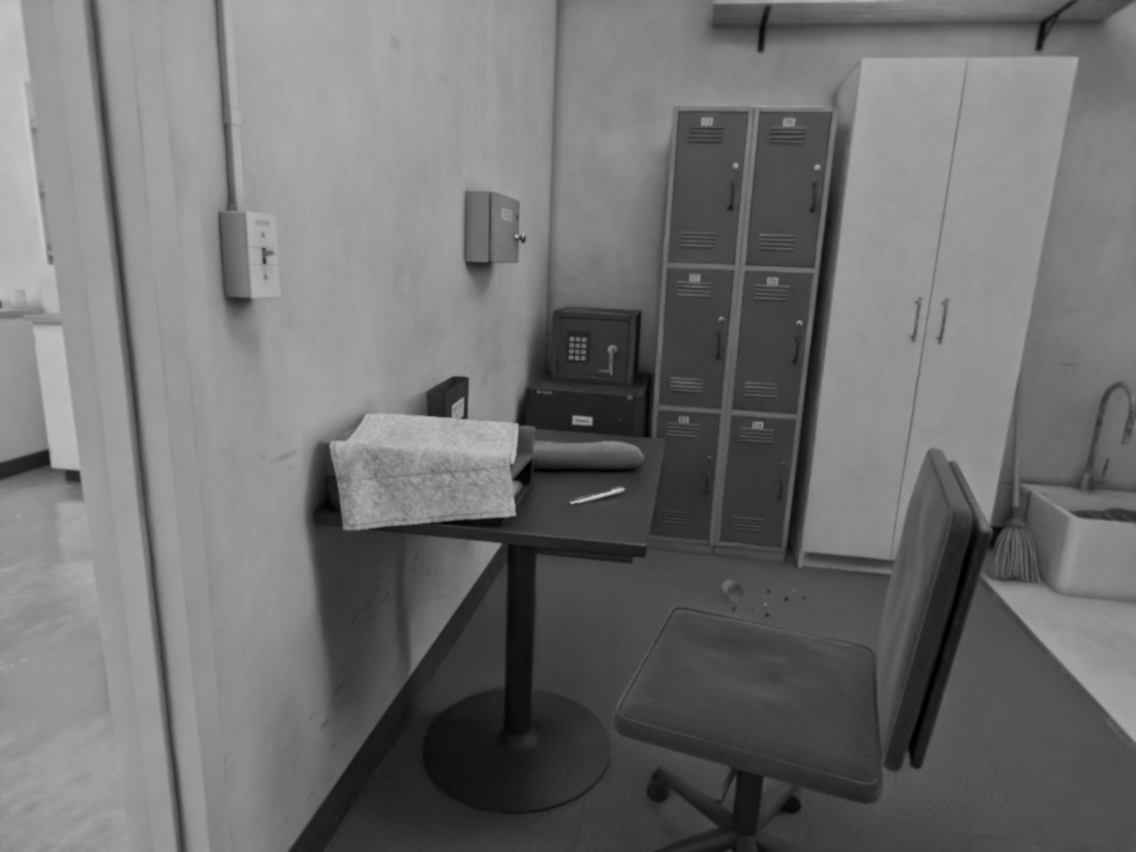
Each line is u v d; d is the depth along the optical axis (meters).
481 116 2.180
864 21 2.892
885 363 2.741
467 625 2.424
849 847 1.549
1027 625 2.578
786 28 2.981
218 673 1.101
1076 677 2.251
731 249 2.788
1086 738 1.951
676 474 3.031
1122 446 3.127
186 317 0.970
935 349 2.699
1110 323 3.026
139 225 0.879
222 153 1.017
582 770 1.736
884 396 2.769
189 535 0.992
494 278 2.461
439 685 2.077
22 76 3.600
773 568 2.985
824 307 2.857
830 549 2.942
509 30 2.409
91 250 0.884
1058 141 2.479
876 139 2.572
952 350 2.690
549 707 1.972
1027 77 2.451
